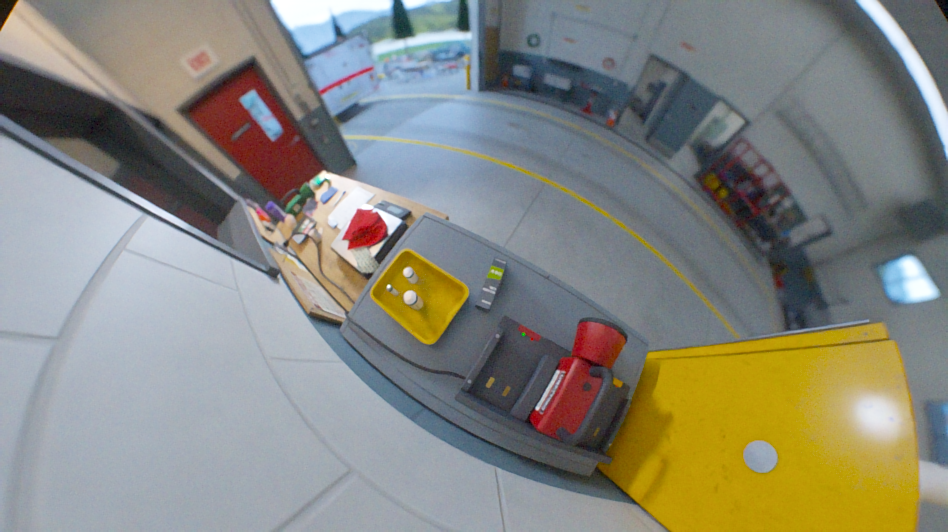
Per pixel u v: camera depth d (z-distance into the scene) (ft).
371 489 0.365
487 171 7.087
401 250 1.775
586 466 1.112
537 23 5.621
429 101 10.811
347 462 0.413
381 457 0.554
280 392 0.446
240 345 0.412
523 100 10.708
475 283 1.661
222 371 0.264
